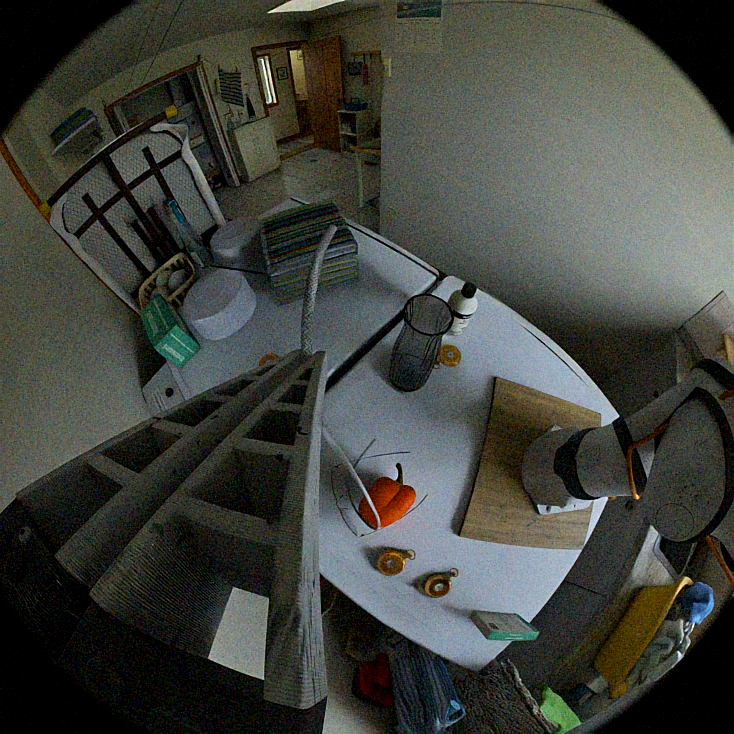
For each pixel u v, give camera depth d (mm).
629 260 674
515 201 974
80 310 375
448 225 1423
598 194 610
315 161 3009
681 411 110
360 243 669
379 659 262
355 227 753
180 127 346
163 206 506
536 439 414
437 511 384
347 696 159
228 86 1247
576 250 893
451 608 298
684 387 126
